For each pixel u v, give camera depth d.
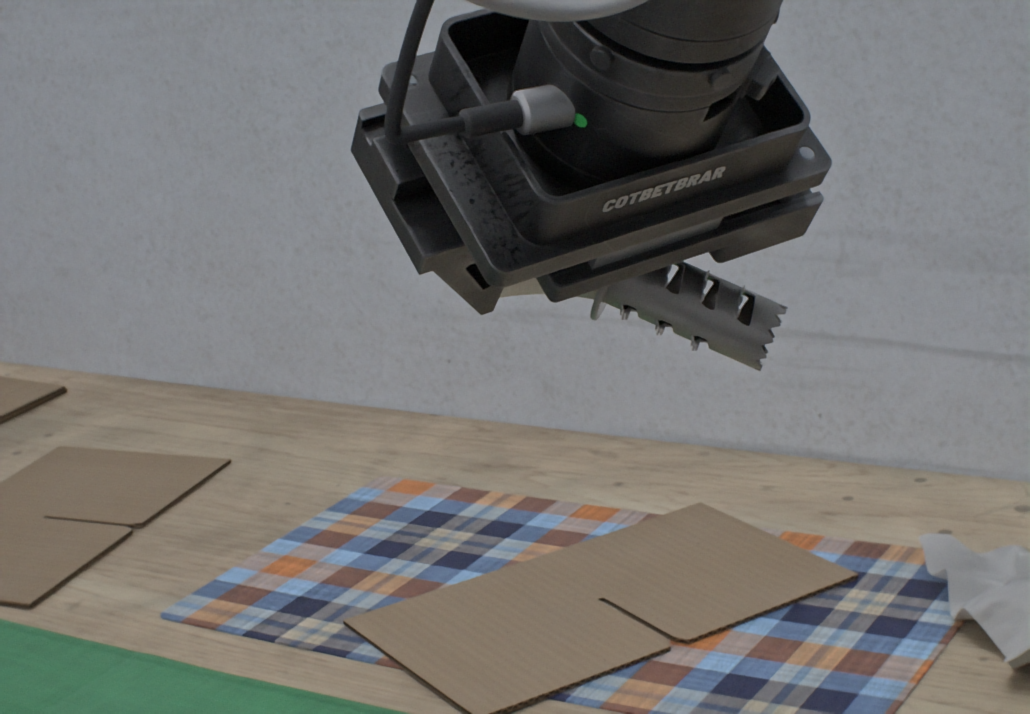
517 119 0.475
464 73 0.490
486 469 1.333
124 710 1.028
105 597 1.179
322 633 1.103
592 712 0.987
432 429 1.421
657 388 1.350
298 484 1.338
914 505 1.202
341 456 1.383
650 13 0.443
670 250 0.518
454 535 1.224
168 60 1.492
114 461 1.404
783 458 1.301
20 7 1.560
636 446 1.349
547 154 0.497
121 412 1.522
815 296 1.266
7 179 1.626
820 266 1.257
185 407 1.520
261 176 1.478
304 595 1.156
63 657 1.098
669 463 1.312
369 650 1.077
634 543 1.177
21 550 1.251
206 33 1.465
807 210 0.538
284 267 1.493
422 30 0.447
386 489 1.311
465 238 0.492
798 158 0.522
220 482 1.354
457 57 0.493
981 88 1.163
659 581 1.121
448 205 0.495
